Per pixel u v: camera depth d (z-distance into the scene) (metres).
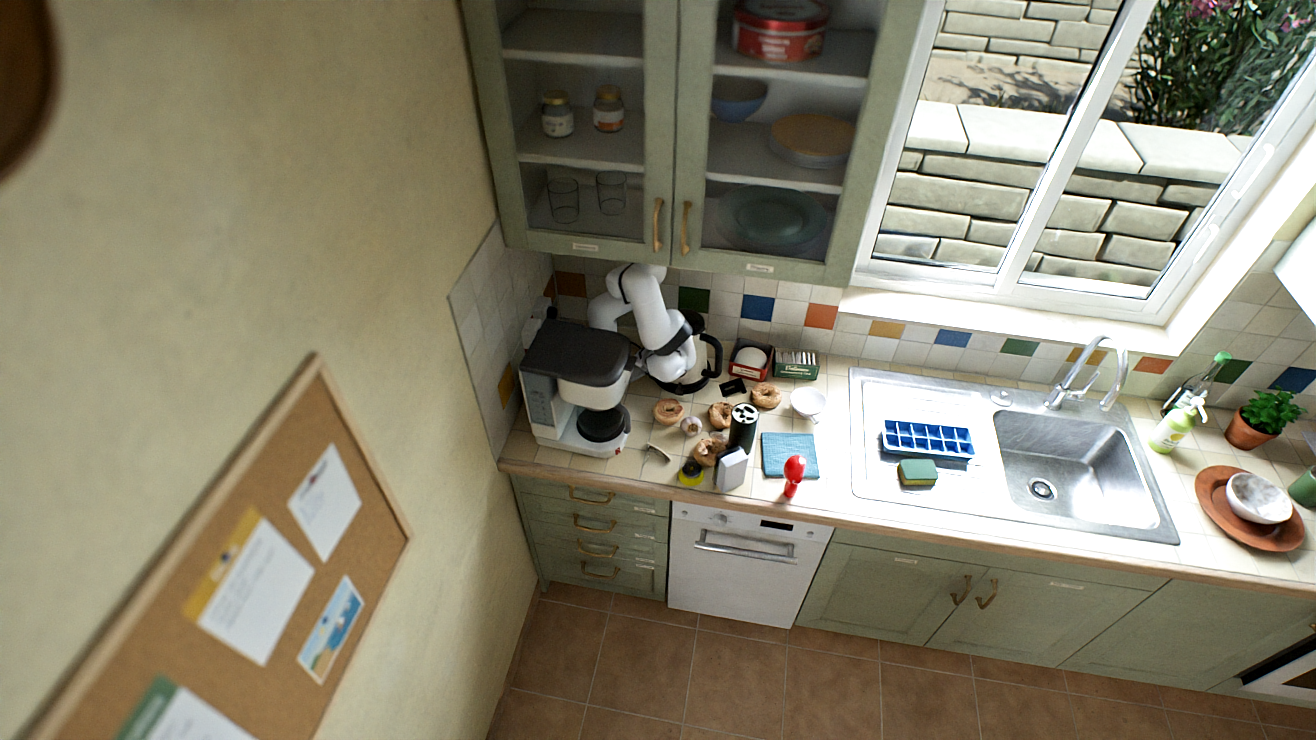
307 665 0.998
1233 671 1.935
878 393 1.964
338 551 1.049
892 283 1.989
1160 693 2.182
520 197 1.481
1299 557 1.569
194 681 0.766
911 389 1.978
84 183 0.569
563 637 2.330
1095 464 1.956
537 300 1.910
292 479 0.909
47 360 0.558
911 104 1.632
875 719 2.136
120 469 0.646
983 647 2.115
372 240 1.047
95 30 0.556
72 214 0.562
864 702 2.175
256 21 0.737
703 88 1.222
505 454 1.793
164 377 0.686
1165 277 1.794
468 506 1.625
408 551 1.289
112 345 0.620
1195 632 1.812
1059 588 1.772
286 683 0.951
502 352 1.694
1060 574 1.721
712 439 1.807
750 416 1.698
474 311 1.478
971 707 2.160
